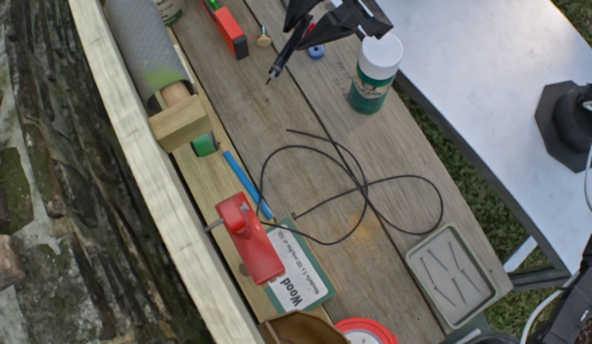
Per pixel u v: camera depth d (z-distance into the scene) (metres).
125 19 0.415
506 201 0.890
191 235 0.335
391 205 0.779
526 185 0.854
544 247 0.856
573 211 0.838
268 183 0.791
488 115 0.893
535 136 0.881
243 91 0.837
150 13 0.414
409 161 0.800
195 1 0.892
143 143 0.355
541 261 1.401
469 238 0.763
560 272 0.845
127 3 0.417
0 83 0.704
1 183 0.650
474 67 0.922
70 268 0.615
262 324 0.443
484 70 0.920
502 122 0.889
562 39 0.948
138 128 0.358
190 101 0.385
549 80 0.917
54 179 0.692
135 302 0.784
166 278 1.061
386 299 0.738
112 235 0.873
